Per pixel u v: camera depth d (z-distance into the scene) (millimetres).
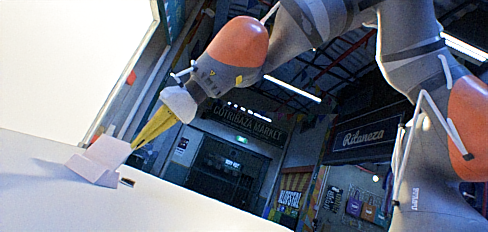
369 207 5659
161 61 2900
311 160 6351
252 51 552
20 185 292
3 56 712
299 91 5210
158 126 559
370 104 4771
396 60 559
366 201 5764
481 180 489
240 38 543
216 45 552
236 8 5150
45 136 1042
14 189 271
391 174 3524
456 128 480
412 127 524
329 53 5611
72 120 1189
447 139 494
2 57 711
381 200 5842
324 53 5518
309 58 6204
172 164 7894
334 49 5411
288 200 6904
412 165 560
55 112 1040
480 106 463
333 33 590
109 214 316
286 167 7938
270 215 6317
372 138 4269
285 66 7075
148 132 539
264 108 8954
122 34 1310
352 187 5781
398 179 535
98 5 1021
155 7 1495
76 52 1010
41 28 797
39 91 902
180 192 1057
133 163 5834
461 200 500
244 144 8498
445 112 494
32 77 844
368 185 5871
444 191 508
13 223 193
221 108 8605
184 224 438
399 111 3932
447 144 495
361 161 4448
